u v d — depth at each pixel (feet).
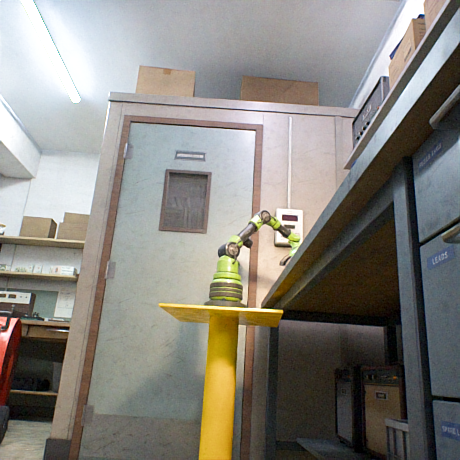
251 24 9.376
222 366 5.450
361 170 2.508
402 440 3.946
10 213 14.779
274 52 10.132
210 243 8.377
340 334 7.857
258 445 7.277
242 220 8.540
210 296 5.827
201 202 14.277
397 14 8.742
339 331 7.887
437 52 1.664
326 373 7.663
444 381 1.748
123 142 9.016
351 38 9.555
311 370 7.675
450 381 1.704
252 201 8.763
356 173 2.601
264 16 9.144
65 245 14.113
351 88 11.170
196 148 9.032
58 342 12.806
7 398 9.835
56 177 15.236
